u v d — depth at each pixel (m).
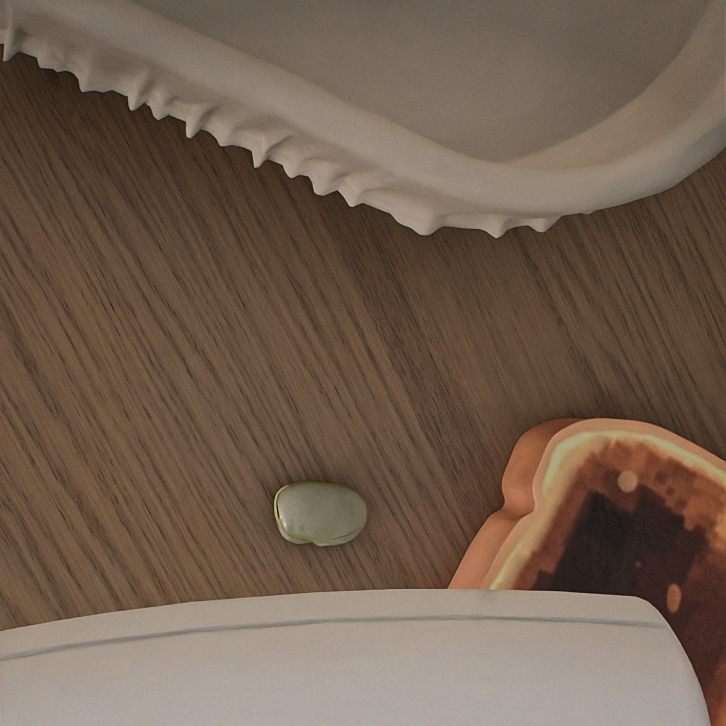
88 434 0.361
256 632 0.095
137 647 0.095
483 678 0.091
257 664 0.092
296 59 0.352
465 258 0.383
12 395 0.354
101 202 0.353
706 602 0.398
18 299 0.351
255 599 0.102
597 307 0.397
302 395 0.376
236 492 0.375
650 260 0.399
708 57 0.323
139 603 0.372
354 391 0.380
